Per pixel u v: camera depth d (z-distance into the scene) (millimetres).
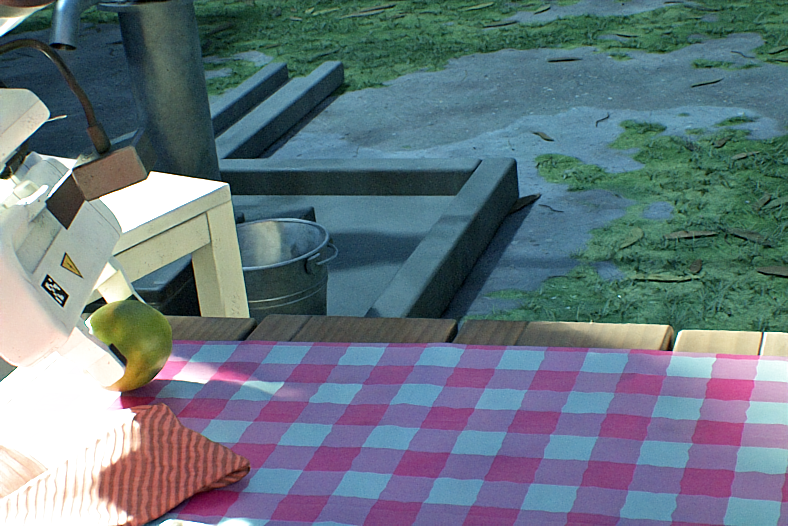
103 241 1009
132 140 930
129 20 2992
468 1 5510
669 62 4470
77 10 2713
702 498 799
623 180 3560
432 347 1003
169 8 2980
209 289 1465
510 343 1001
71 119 4573
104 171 923
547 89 4339
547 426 889
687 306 2871
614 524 784
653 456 843
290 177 3581
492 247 3253
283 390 967
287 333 1052
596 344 986
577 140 3876
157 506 837
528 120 4080
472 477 843
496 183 3327
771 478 810
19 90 892
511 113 4156
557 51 4723
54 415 967
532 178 3641
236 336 1058
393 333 1034
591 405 905
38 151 4292
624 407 897
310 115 4346
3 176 999
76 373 1025
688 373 933
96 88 4892
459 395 936
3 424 963
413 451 876
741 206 3325
